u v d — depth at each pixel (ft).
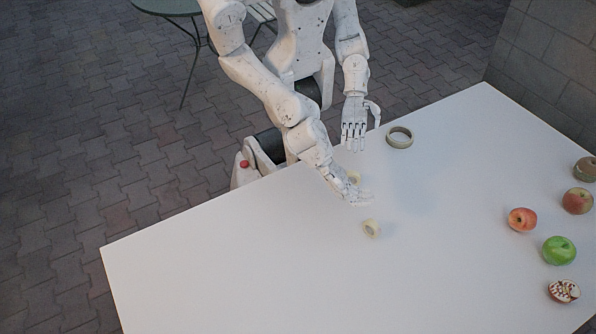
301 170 4.339
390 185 4.176
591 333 5.457
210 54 10.306
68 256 6.442
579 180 4.169
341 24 4.248
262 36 10.841
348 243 3.724
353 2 4.343
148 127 8.510
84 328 5.652
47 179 7.555
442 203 4.008
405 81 9.378
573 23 6.764
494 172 4.267
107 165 7.767
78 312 5.813
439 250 3.655
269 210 3.993
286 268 3.566
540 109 7.950
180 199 7.179
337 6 4.327
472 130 4.707
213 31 3.446
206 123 8.529
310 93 4.356
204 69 9.860
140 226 6.806
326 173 3.427
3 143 8.250
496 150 4.483
